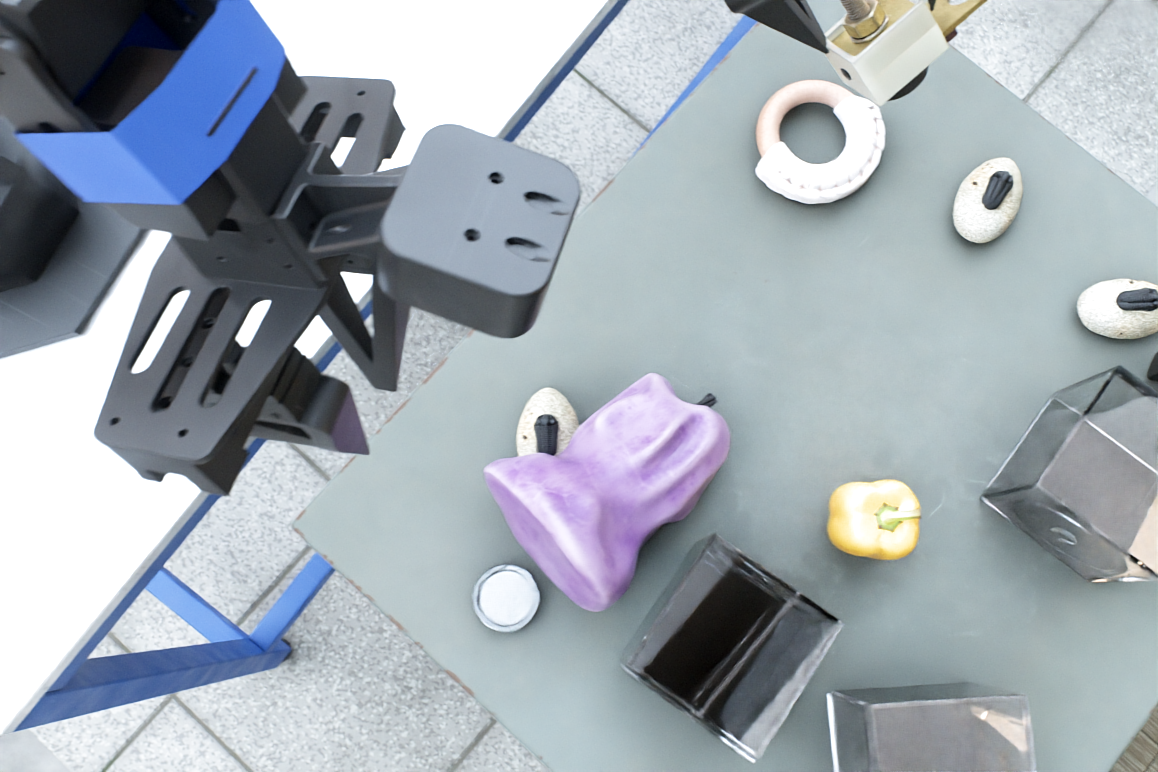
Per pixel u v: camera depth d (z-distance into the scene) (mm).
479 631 605
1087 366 643
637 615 608
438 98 738
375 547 613
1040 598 615
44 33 251
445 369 634
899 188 663
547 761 592
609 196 658
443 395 631
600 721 597
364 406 1354
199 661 966
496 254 290
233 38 281
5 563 670
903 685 604
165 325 702
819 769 594
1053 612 614
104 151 269
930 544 620
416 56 743
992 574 617
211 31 275
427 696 1286
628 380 635
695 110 670
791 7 511
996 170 641
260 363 323
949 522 623
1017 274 653
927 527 622
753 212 658
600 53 1456
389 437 625
